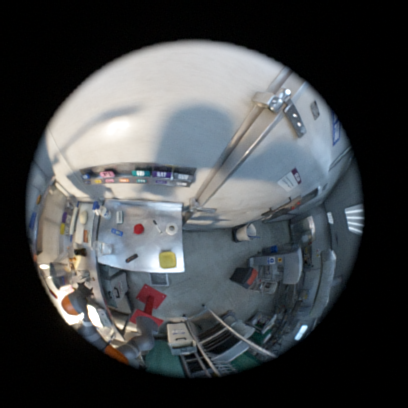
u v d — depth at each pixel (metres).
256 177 0.365
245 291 1.419
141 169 0.385
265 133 0.153
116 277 0.635
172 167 0.410
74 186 0.262
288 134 0.113
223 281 1.440
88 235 0.405
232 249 1.797
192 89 0.094
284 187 0.419
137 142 0.248
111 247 0.485
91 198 0.470
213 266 1.532
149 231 0.659
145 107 0.126
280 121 0.089
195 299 1.143
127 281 0.929
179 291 1.155
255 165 0.294
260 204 0.693
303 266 1.843
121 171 0.358
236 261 1.706
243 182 0.407
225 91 0.091
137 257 0.533
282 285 1.514
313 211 2.009
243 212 0.864
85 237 0.379
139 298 0.843
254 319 0.805
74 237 0.303
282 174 0.313
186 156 0.362
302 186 0.374
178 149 0.322
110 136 0.167
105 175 0.315
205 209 0.676
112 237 0.520
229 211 0.798
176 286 1.187
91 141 0.126
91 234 0.431
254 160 0.271
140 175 0.393
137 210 0.687
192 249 1.560
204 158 0.378
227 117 0.188
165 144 0.290
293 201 0.737
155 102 0.120
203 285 1.316
